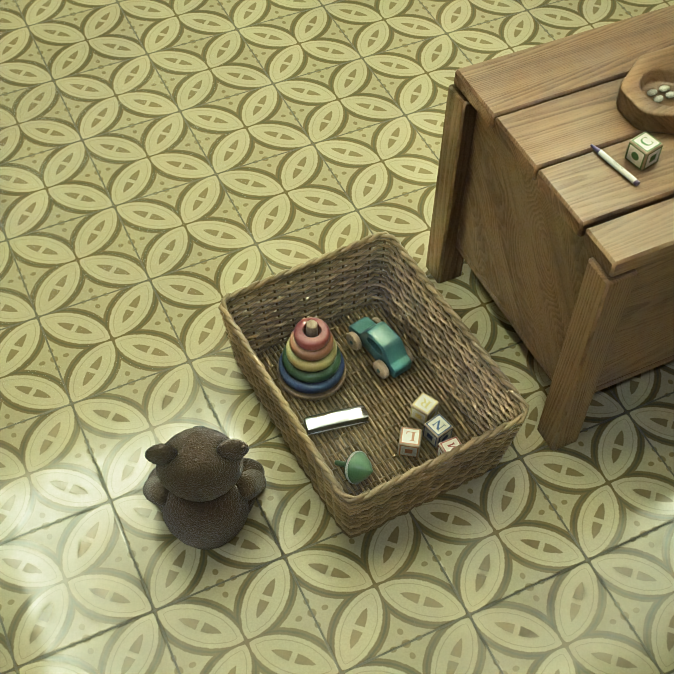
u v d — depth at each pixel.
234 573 1.635
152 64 2.322
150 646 1.565
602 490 1.731
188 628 1.582
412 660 1.560
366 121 2.229
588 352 1.559
